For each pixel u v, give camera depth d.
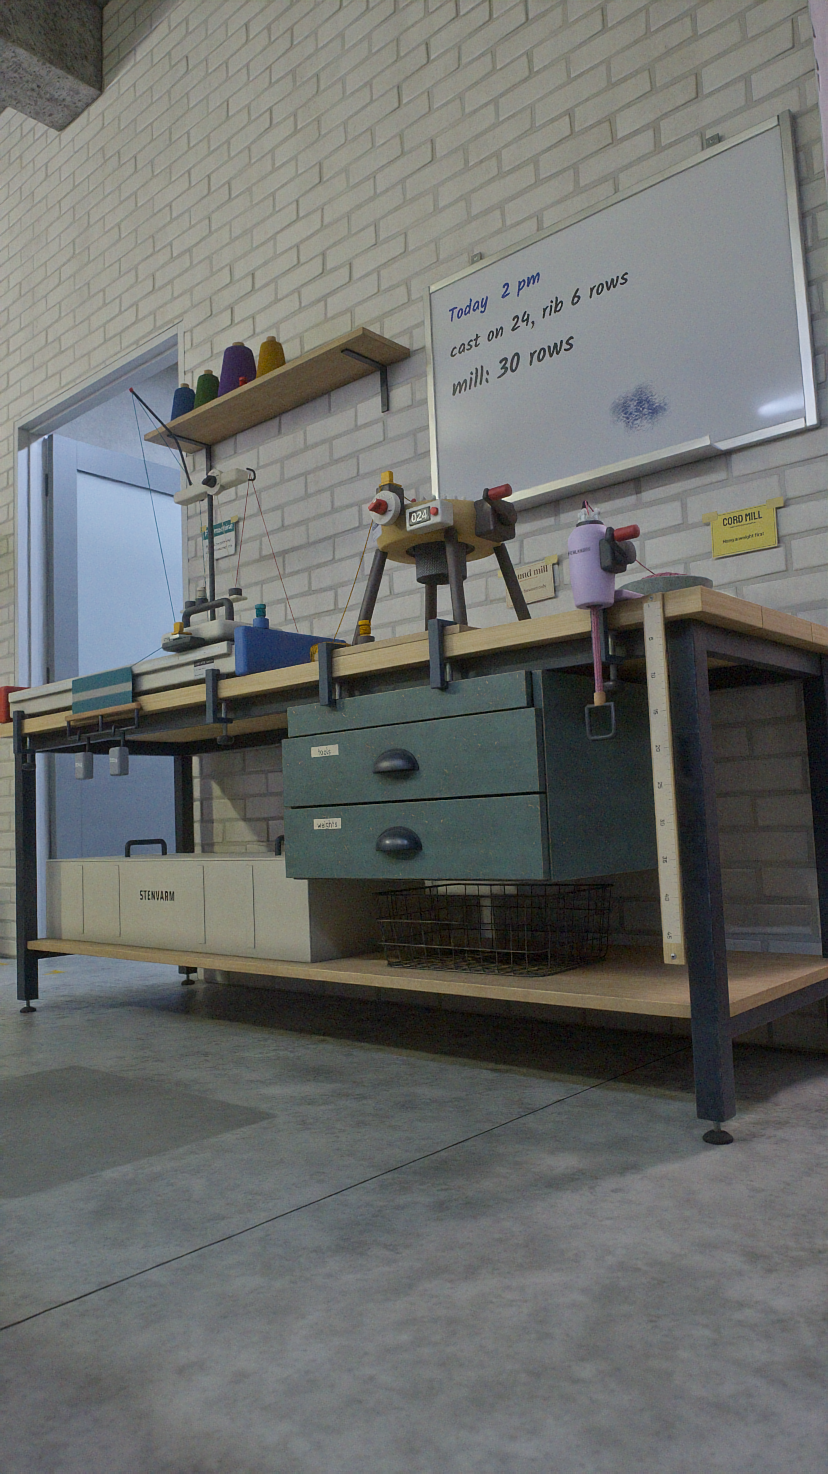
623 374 2.113
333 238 2.748
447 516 1.718
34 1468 0.701
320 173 2.797
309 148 2.828
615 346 2.129
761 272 1.920
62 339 3.707
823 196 1.859
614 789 1.670
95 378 3.541
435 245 2.499
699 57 2.038
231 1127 1.509
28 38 3.382
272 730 2.733
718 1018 1.343
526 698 1.537
